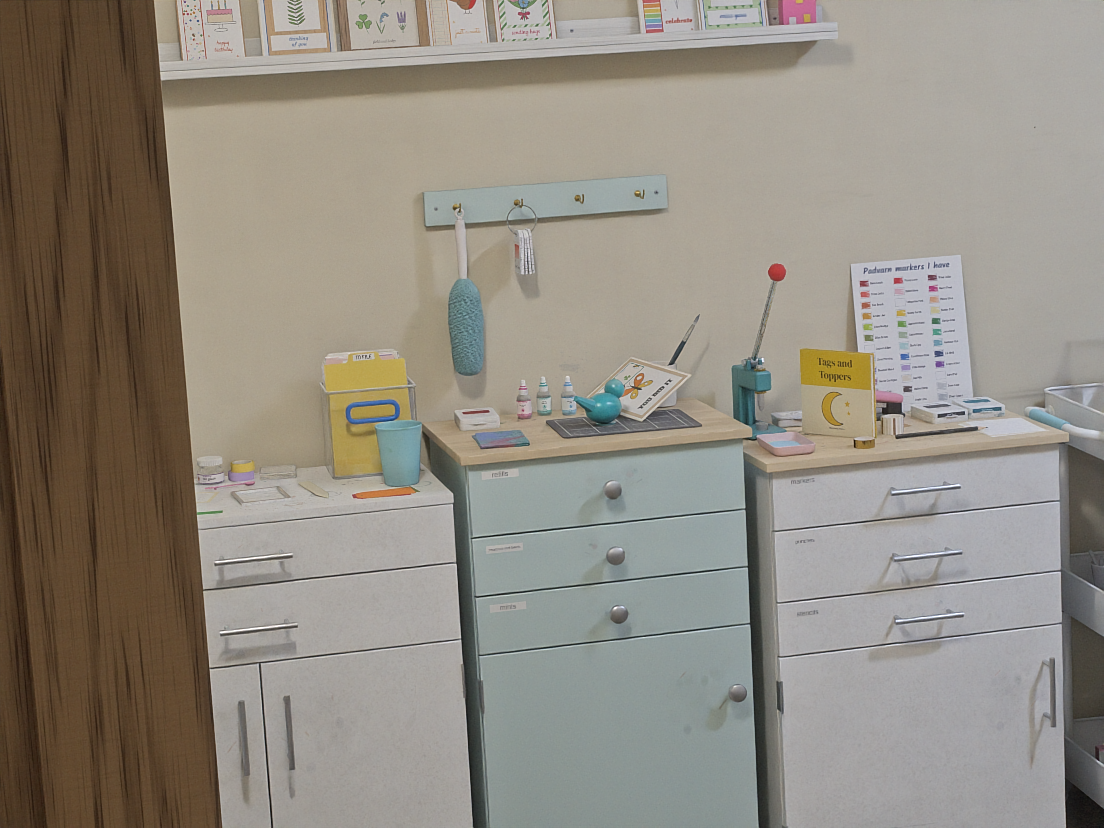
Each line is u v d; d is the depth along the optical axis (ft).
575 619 13.023
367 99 13.448
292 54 13.031
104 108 4.683
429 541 12.717
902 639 13.440
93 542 4.800
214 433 13.543
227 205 13.357
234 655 12.564
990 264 14.502
